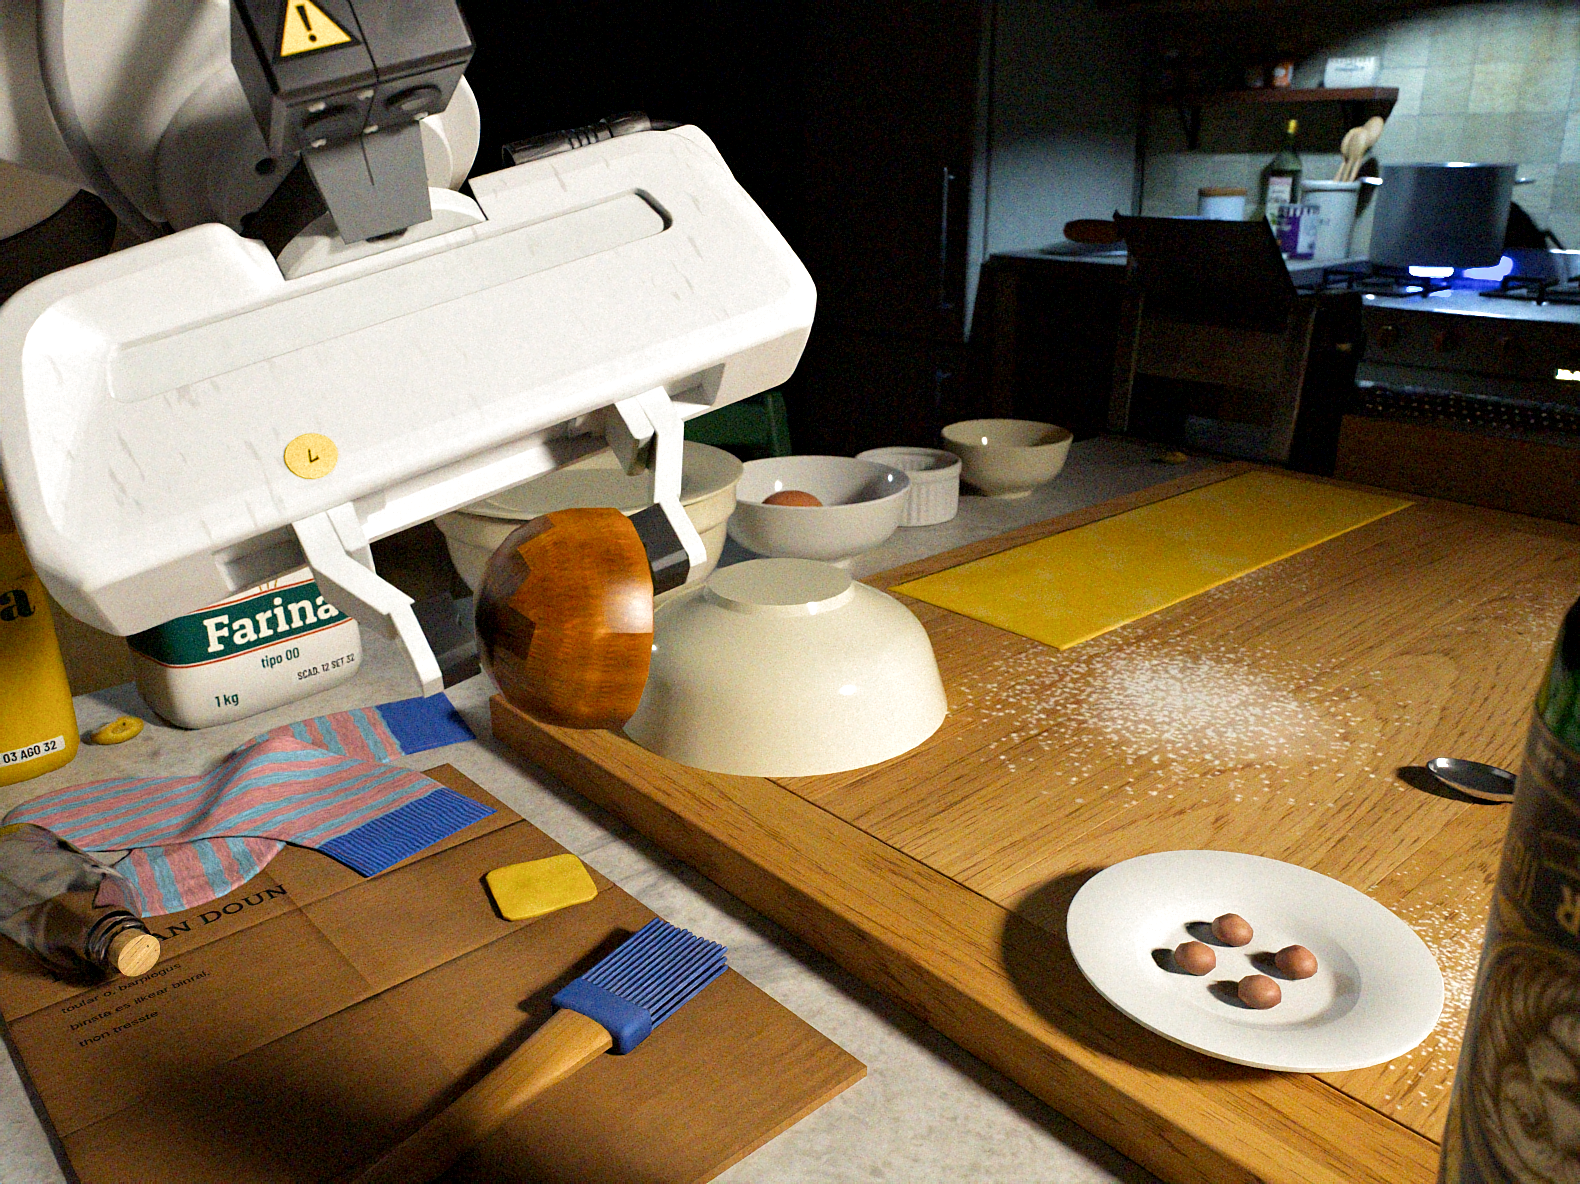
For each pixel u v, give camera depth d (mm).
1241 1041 383
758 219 342
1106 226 1308
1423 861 501
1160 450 1264
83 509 273
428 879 530
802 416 3657
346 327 307
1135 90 3238
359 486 291
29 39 267
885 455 1082
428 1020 445
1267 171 3072
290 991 461
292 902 515
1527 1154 196
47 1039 437
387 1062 425
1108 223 1309
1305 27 2926
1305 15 2929
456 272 319
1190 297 1245
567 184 333
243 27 241
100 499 275
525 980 466
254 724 683
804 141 3310
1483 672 677
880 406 3320
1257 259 1137
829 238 3322
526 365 309
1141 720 624
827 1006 457
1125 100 3221
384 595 289
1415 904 473
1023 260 2924
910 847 514
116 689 728
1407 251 2582
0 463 272
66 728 629
